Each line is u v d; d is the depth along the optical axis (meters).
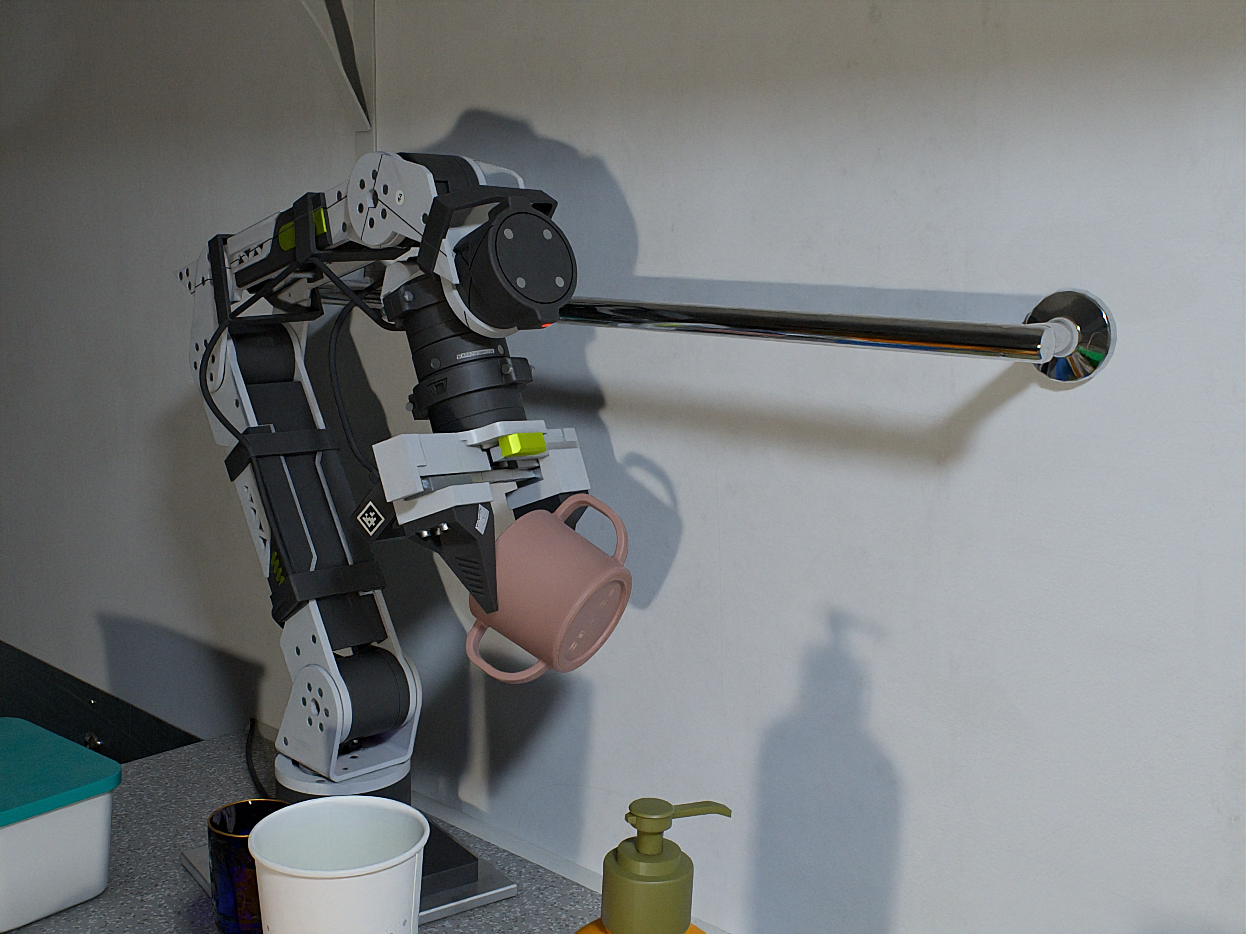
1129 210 0.672
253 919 0.737
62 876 0.924
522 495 0.851
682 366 0.878
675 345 0.880
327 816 0.734
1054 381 0.708
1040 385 0.714
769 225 0.819
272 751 1.221
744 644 0.870
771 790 0.869
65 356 1.461
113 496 1.424
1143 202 0.667
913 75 0.743
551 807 1.014
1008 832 0.757
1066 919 0.739
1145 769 0.699
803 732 0.846
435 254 0.766
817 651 0.832
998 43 0.708
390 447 0.733
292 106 1.132
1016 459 0.728
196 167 1.242
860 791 0.822
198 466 1.301
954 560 0.760
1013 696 0.745
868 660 0.807
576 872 0.995
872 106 0.762
